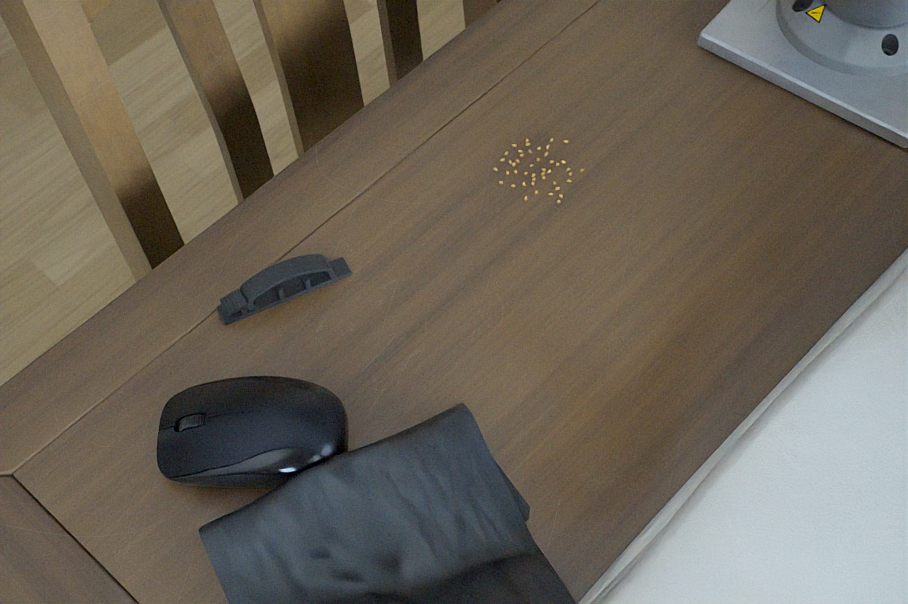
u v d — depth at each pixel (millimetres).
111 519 597
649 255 675
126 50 1807
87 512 599
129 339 651
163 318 658
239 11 1846
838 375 610
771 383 631
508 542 584
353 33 1819
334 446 590
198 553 587
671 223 686
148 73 1782
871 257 672
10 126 1732
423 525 580
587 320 653
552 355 642
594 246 679
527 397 629
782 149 713
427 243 681
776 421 598
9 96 1762
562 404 627
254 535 572
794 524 563
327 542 571
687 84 740
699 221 686
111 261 1608
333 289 666
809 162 707
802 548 556
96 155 706
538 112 731
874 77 724
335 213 694
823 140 716
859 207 690
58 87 668
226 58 774
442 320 655
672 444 614
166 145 1710
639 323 652
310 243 683
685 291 662
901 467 578
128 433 622
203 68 763
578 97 736
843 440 588
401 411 626
